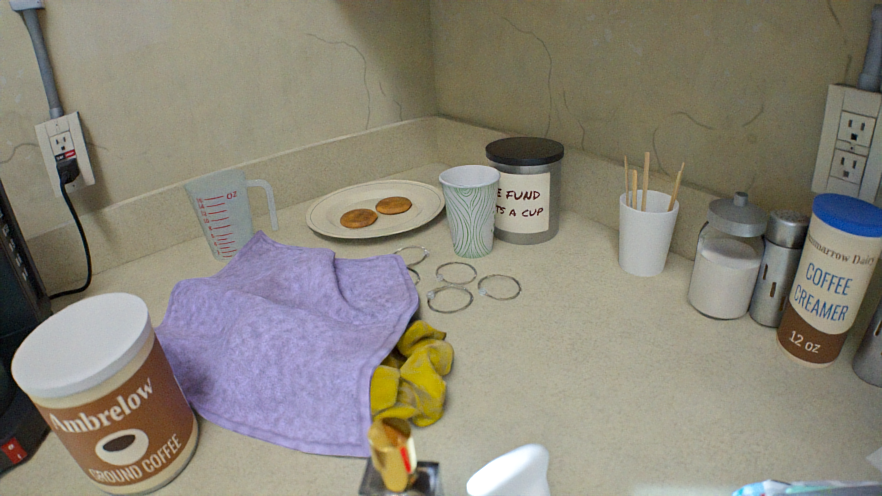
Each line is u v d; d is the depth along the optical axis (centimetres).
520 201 65.0
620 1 58.4
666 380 42.5
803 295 39.5
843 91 36.3
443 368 43.3
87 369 27.7
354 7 82.5
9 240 47.3
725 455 33.6
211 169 77.6
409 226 71.6
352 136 89.7
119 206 67.7
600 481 33.6
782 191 49.1
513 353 48.1
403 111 96.8
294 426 39.6
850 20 36.3
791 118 45.4
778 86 45.4
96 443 29.0
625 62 61.6
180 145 72.9
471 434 39.2
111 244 68.6
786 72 44.0
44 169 59.4
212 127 75.3
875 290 40.5
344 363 39.7
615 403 40.8
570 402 41.5
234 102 76.1
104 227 67.1
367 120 92.7
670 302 53.4
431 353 42.2
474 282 60.5
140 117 67.1
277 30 75.9
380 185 88.0
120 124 65.4
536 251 66.4
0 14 48.9
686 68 54.5
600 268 61.3
